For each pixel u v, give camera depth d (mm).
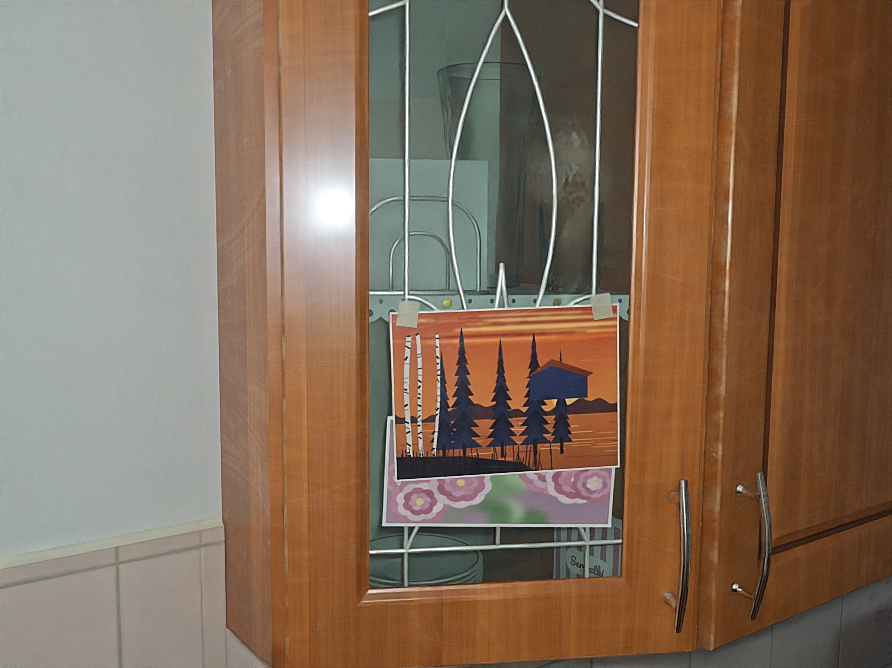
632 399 816
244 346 821
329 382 771
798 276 876
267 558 807
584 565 834
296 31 735
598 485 824
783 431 887
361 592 797
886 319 980
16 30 743
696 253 804
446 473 801
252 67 772
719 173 812
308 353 765
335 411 774
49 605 794
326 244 757
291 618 789
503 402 801
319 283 760
